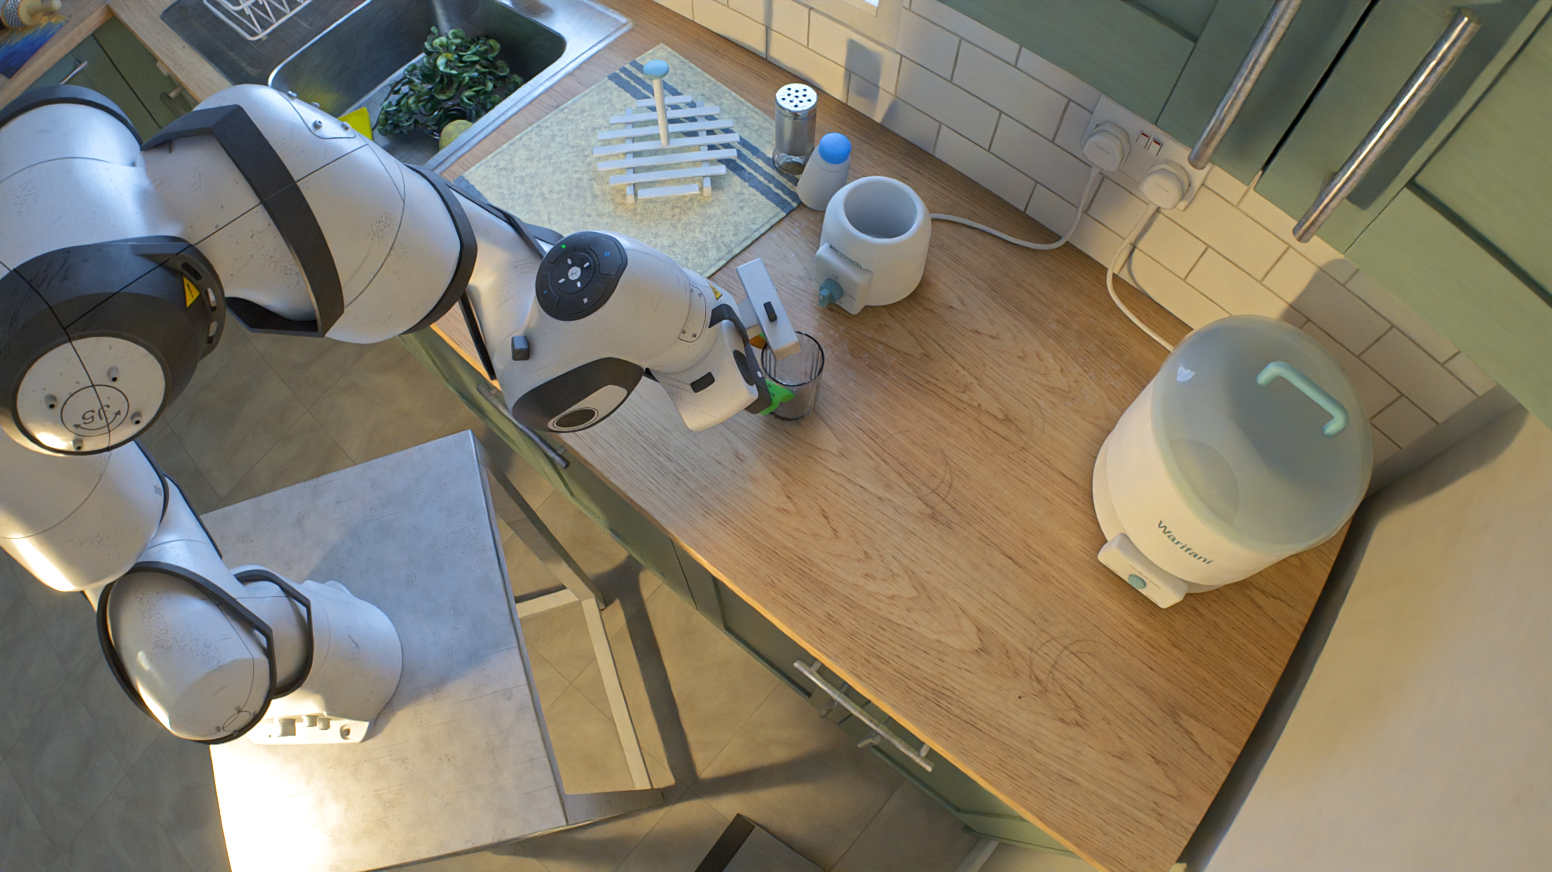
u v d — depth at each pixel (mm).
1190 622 847
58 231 263
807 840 1555
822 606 857
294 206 345
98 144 304
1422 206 370
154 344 287
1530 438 641
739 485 912
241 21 1284
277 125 336
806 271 1030
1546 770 386
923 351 985
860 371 972
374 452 1894
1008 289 1024
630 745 1507
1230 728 795
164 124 1691
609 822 1562
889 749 1360
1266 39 336
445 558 884
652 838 1551
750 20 1146
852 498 907
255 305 420
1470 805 439
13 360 242
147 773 1534
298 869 729
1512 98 296
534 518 1210
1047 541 888
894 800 1589
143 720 1587
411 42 1411
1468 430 776
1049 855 1183
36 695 1584
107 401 276
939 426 944
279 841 740
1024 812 776
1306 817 636
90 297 259
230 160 321
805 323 998
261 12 1255
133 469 415
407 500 911
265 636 515
